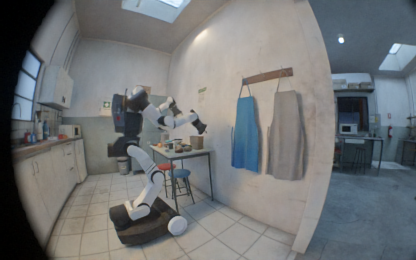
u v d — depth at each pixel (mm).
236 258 665
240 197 1310
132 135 776
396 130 2021
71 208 489
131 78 2131
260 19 1029
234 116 1333
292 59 881
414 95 1154
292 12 784
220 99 1473
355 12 818
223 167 1473
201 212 1277
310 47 610
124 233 541
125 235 528
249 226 1064
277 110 949
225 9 1396
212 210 1337
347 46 1791
